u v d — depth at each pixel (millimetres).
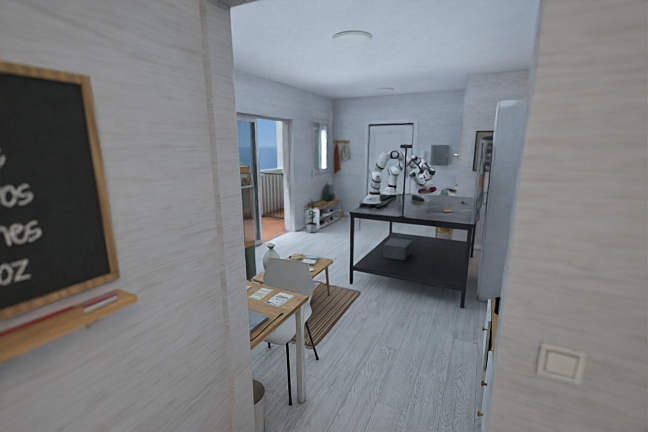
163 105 917
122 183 834
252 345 1460
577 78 618
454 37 3020
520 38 3052
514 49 3403
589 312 683
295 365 2393
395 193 4604
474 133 4730
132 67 828
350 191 7232
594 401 711
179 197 995
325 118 6736
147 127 880
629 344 662
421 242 4653
